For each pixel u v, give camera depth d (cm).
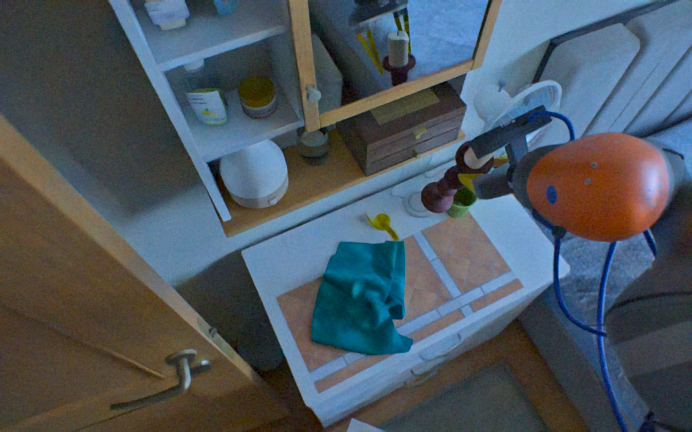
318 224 128.5
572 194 50.7
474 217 129.8
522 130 66.6
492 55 108.4
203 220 108.1
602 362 58.0
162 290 59.0
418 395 178.2
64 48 62.0
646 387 45.0
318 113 74.1
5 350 56.4
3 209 35.6
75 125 72.2
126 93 71.8
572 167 50.7
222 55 73.3
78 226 40.3
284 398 177.5
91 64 65.5
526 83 126.1
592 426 166.7
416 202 130.9
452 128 95.3
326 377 108.1
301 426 172.7
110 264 47.0
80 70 65.5
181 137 67.2
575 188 50.2
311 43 62.0
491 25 76.2
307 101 70.5
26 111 66.7
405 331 113.6
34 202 36.1
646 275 48.6
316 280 120.1
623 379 133.6
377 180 131.3
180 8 56.5
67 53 62.7
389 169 97.5
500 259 123.3
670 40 117.3
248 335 174.8
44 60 62.1
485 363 184.3
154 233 103.5
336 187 93.9
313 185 94.1
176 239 109.3
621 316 47.1
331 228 127.9
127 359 69.9
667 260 49.0
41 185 35.7
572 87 115.6
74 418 86.4
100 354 67.3
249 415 146.0
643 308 45.0
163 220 101.3
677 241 51.3
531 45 112.5
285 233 127.0
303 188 93.7
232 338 179.9
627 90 131.2
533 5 100.5
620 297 49.3
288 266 122.2
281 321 114.8
